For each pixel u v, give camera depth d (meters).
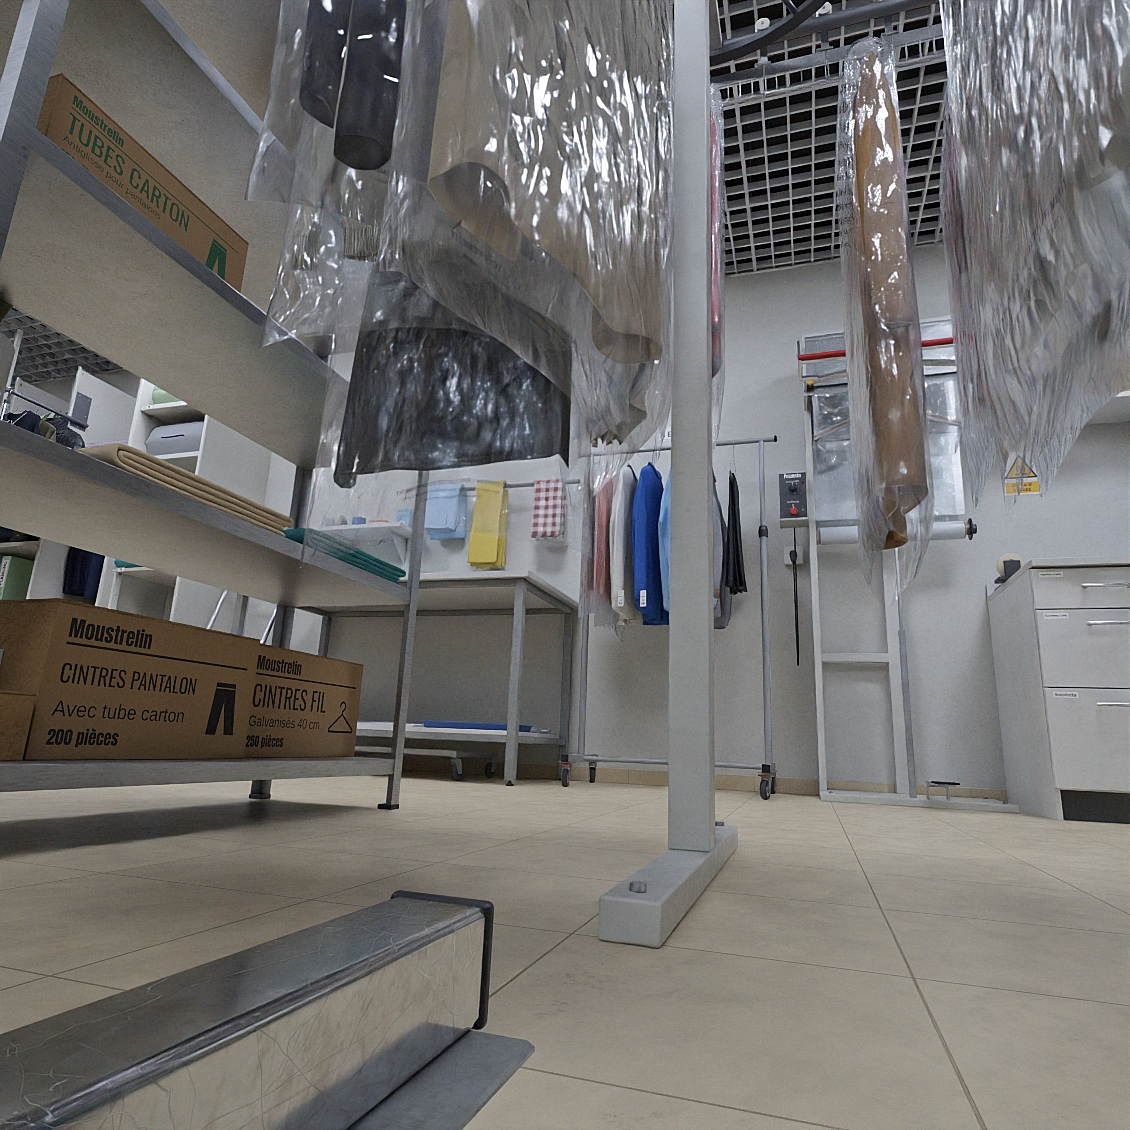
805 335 3.554
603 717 3.716
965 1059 0.451
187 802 1.774
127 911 0.716
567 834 1.481
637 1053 0.438
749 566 3.673
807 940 0.722
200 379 1.665
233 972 0.139
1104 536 3.220
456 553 4.216
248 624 4.553
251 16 1.616
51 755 1.098
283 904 0.774
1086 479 3.298
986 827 2.071
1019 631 2.820
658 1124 0.356
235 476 4.519
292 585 1.795
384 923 0.180
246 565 1.598
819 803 2.779
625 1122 0.357
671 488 1.164
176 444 4.431
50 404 5.171
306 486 2.194
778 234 3.804
